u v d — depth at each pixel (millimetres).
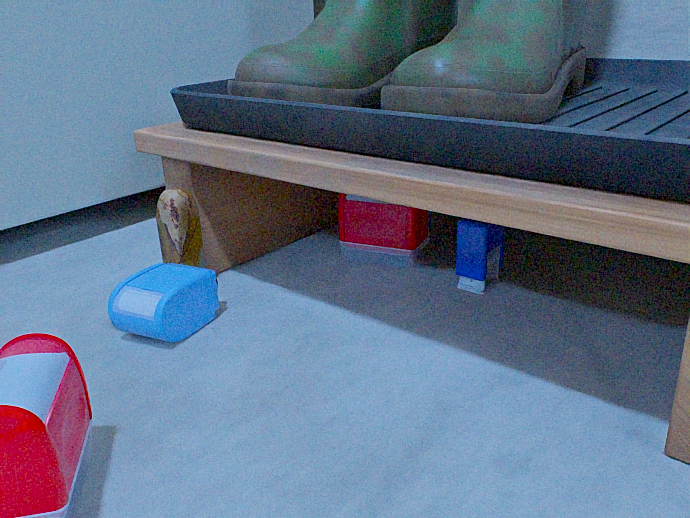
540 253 595
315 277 562
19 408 267
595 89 617
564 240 624
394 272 566
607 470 323
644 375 401
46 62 598
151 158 707
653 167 303
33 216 620
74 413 320
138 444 356
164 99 703
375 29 551
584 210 307
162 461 342
